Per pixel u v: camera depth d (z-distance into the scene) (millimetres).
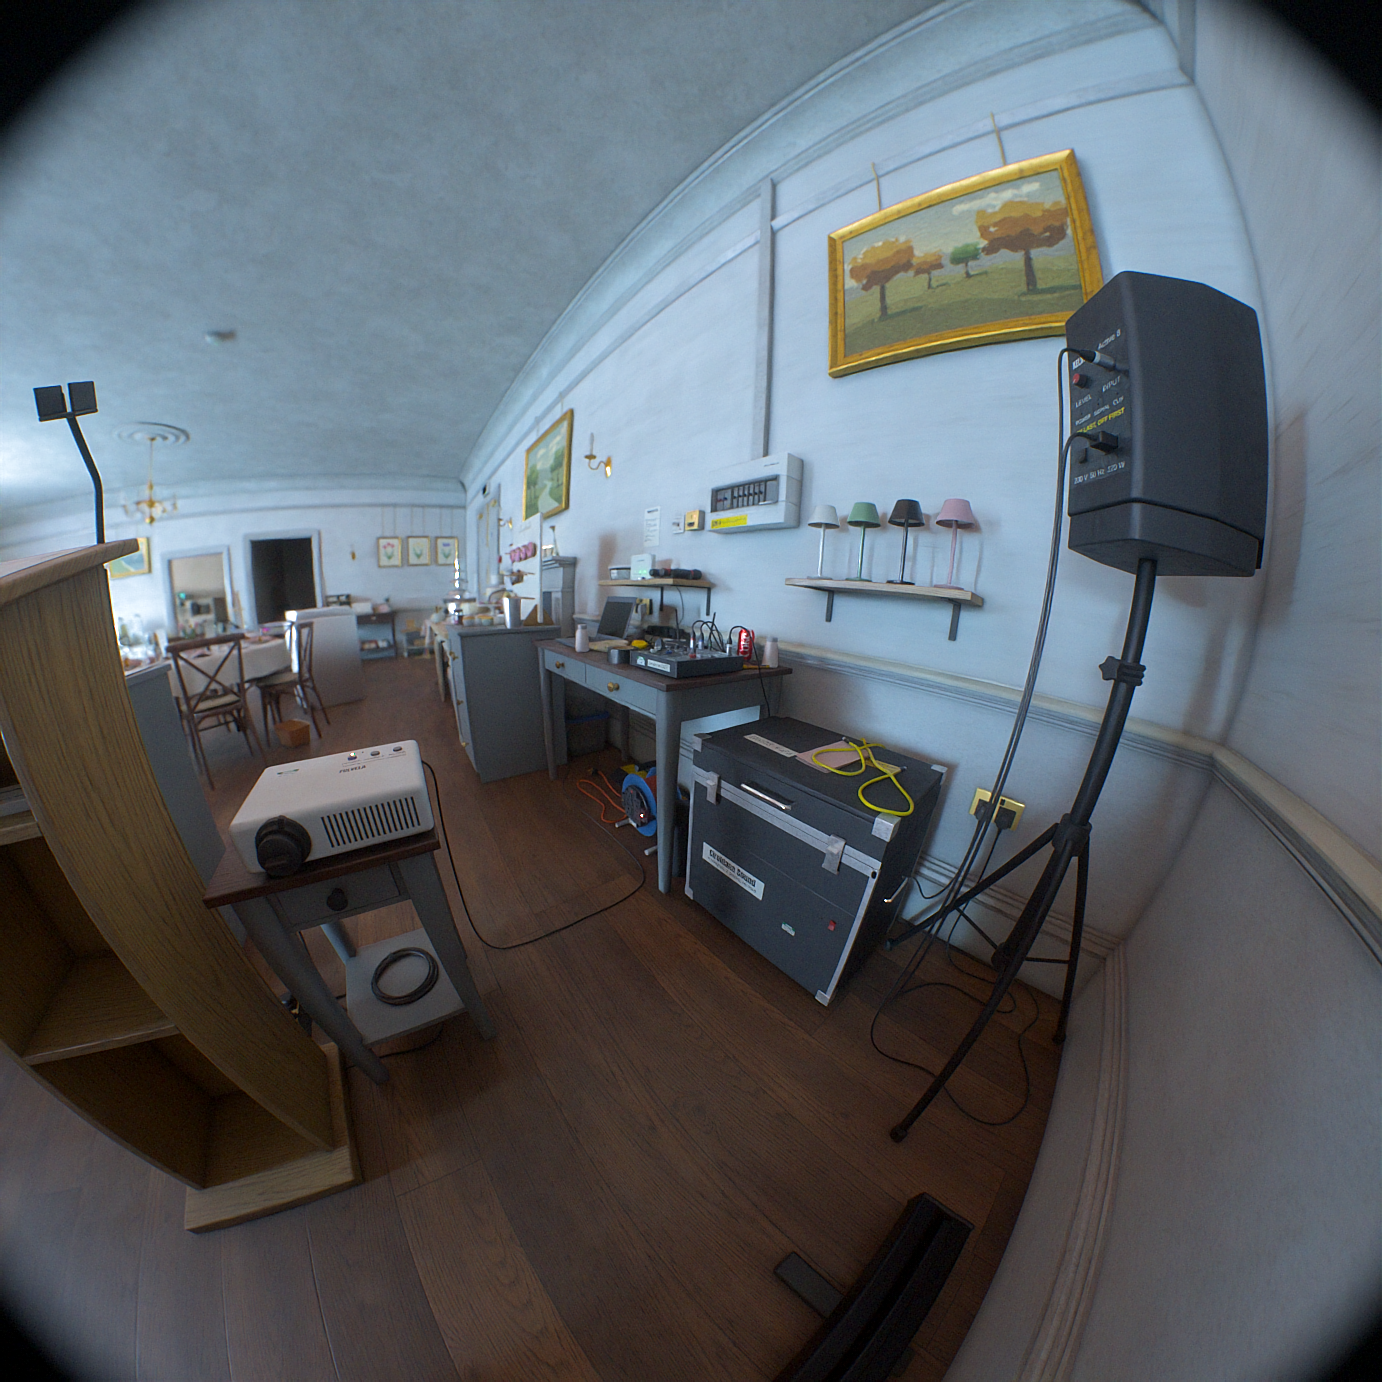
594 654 1431
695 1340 206
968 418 770
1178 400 229
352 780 477
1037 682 802
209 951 307
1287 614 282
